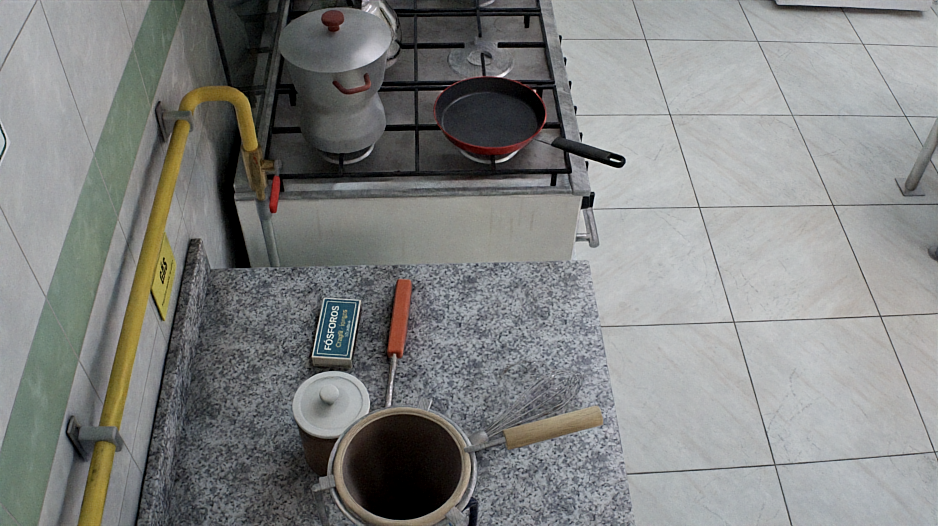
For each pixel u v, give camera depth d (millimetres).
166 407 1127
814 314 2474
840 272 2583
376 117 1521
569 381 1230
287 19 1804
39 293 783
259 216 1401
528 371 1267
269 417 1203
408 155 1590
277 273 1374
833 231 2695
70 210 862
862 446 2189
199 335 1291
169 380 1155
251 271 1375
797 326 2444
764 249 2636
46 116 804
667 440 2195
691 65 3241
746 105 3095
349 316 1295
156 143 1162
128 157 1046
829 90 3176
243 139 1279
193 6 1356
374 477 846
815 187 2825
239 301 1335
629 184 2805
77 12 878
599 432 1203
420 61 1778
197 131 1383
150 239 1024
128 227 1043
